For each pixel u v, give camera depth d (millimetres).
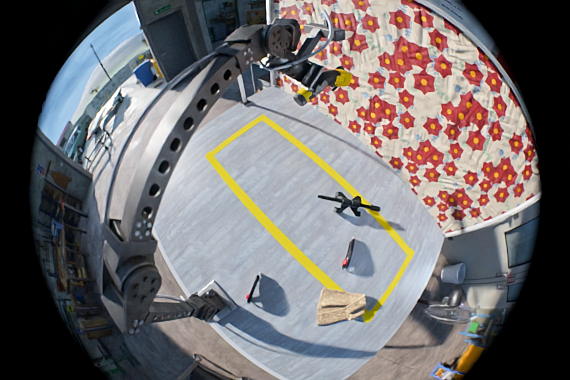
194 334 941
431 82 261
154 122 2123
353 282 522
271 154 744
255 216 630
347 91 620
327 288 515
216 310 404
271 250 579
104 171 1742
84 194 1474
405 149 574
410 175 634
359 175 705
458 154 318
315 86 290
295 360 377
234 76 154
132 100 2907
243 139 782
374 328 420
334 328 443
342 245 584
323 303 484
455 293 286
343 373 315
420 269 510
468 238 733
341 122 811
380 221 618
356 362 341
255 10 2001
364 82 510
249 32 128
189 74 2802
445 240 1107
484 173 210
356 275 533
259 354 390
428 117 370
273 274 543
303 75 275
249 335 432
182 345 835
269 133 796
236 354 891
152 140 113
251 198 659
